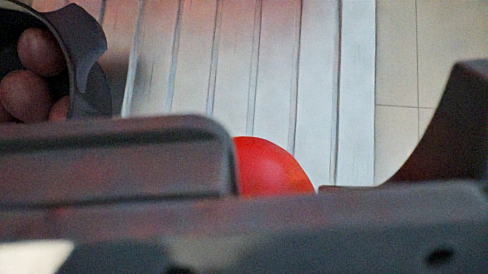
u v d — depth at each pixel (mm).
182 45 478
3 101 404
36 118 423
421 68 1201
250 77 469
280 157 140
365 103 456
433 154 55
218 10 499
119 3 493
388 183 74
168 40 480
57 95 464
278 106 459
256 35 490
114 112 464
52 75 443
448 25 1226
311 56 470
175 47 491
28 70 422
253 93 475
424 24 1230
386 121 1172
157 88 468
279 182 130
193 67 472
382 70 1204
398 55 1212
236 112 459
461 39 1216
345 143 448
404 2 1247
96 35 371
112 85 471
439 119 52
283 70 468
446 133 51
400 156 1150
